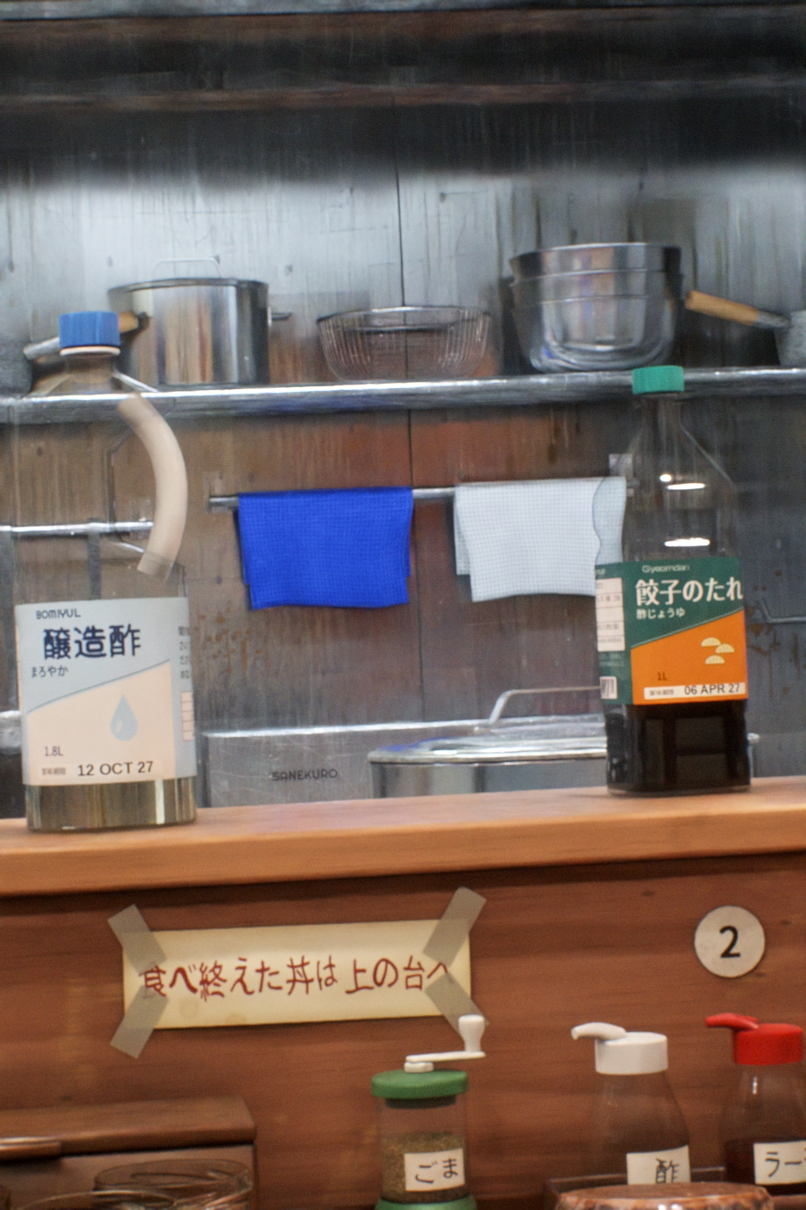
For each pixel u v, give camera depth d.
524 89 4.171
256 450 4.151
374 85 4.110
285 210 4.162
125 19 4.043
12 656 4.050
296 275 4.162
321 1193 1.717
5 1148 1.570
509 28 4.189
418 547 4.176
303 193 4.165
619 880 1.742
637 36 4.211
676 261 4.030
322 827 1.724
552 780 2.206
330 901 1.721
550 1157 1.734
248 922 1.715
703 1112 1.746
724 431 4.233
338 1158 1.719
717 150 4.239
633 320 3.966
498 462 4.193
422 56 4.173
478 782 2.223
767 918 1.752
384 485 4.172
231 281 3.915
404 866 1.711
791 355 4.081
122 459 4.128
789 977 1.753
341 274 4.170
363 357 4.172
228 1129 1.595
